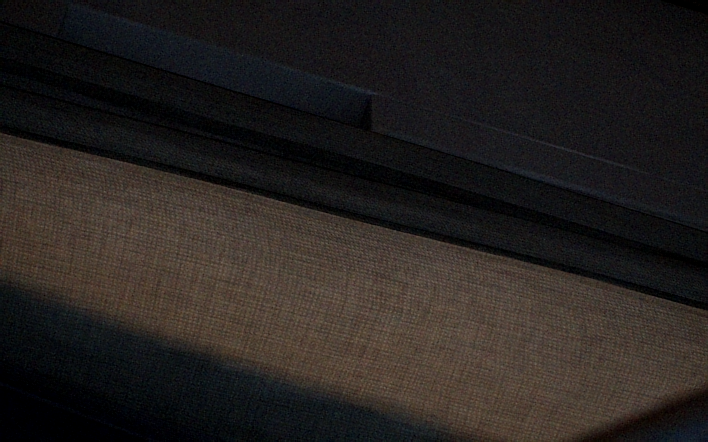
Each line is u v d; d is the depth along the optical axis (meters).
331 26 0.834
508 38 0.905
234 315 0.622
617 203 0.753
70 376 0.634
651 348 0.632
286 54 0.781
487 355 0.634
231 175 0.615
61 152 0.600
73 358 0.630
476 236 0.628
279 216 0.614
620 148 0.812
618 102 0.871
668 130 0.857
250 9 0.819
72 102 0.632
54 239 0.606
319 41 0.810
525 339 0.632
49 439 0.563
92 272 0.613
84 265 0.611
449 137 0.756
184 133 0.633
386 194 0.632
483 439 0.648
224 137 0.667
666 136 0.848
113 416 0.587
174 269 0.614
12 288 0.613
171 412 0.643
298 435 0.649
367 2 0.884
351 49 0.814
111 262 0.612
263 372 0.635
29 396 0.571
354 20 0.852
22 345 0.626
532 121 0.807
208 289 0.617
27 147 0.600
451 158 0.700
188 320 0.623
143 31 0.759
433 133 0.754
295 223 0.614
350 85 0.774
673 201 0.774
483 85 0.829
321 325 0.624
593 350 0.632
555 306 0.631
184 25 0.773
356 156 0.680
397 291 0.618
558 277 0.628
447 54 0.852
